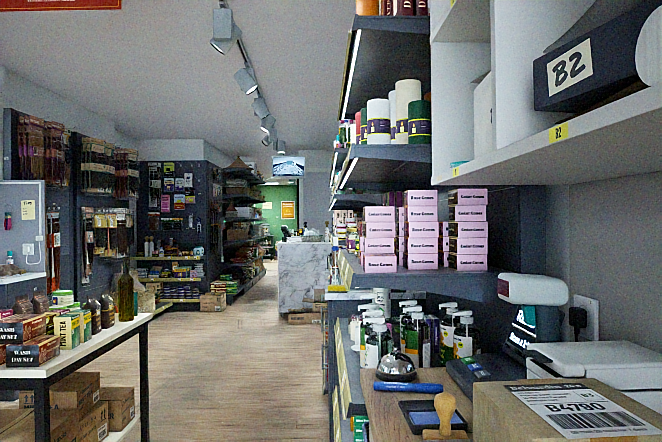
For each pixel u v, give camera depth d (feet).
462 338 3.970
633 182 2.729
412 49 4.278
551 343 2.484
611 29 1.554
